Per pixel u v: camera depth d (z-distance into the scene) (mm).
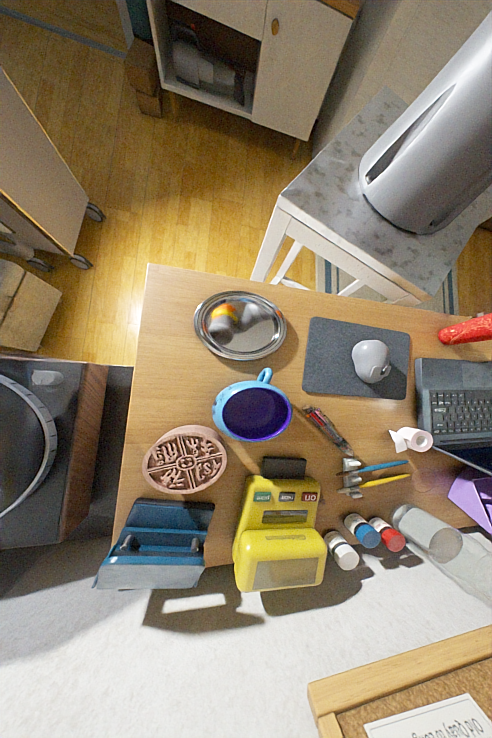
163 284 244
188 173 1013
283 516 229
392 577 252
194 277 254
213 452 212
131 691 149
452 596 231
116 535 217
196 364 248
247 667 165
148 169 969
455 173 246
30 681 152
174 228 980
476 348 363
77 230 792
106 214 913
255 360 265
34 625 186
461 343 326
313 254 1153
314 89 864
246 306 266
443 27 642
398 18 630
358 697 145
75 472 229
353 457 290
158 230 962
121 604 207
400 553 291
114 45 968
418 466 316
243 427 247
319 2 670
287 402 204
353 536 283
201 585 231
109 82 952
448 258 338
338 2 668
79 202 777
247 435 230
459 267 1425
